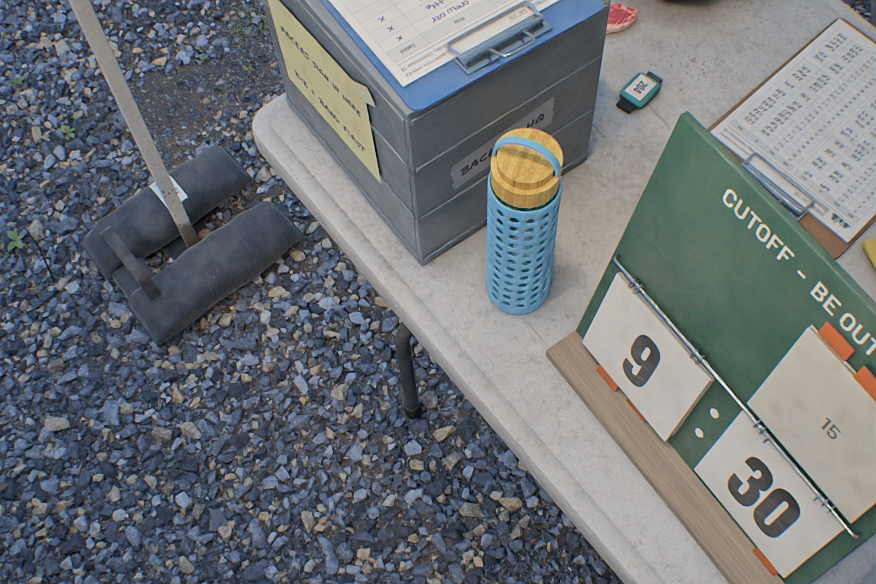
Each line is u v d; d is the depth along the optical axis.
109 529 1.812
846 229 1.179
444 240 1.168
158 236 2.020
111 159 2.193
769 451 0.925
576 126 1.159
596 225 1.201
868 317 0.772
